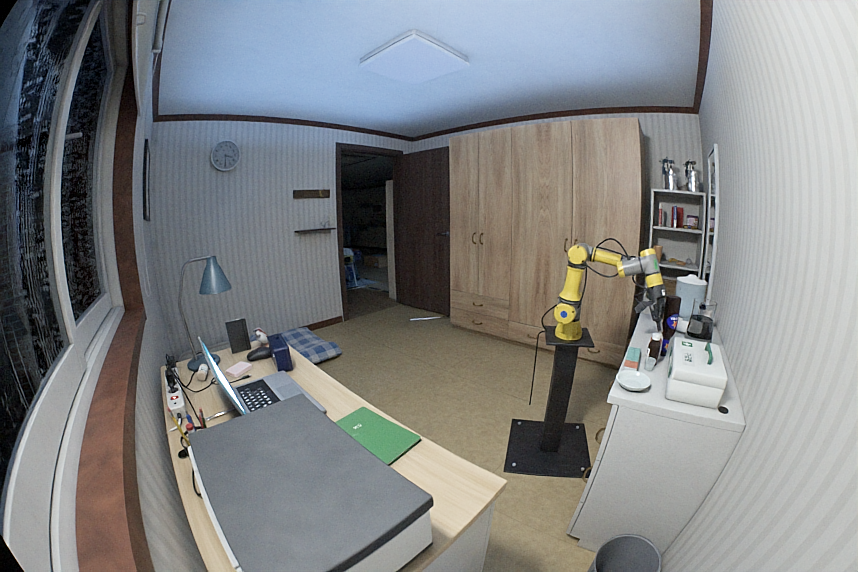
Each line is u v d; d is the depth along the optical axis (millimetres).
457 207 3010
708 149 1544
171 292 2059
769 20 220
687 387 642
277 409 552
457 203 3001
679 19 815
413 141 4001
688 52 1065
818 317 253
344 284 3536
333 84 1996
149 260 1525
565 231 2350
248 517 286
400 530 326
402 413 1888
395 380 2303
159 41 653
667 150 2096
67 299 309
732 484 416
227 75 1451
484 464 1427
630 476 722
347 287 5289
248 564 213
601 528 793
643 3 810
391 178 8823
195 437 415
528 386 2174
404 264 4091
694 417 590
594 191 2129
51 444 121
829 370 186
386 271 6712
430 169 3545
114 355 492
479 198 2827
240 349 1105
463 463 607
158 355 1095
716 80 944
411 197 3809
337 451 454
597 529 804
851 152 117
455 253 3127
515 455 1463
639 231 1957
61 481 100
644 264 984
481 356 2701
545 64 1691
